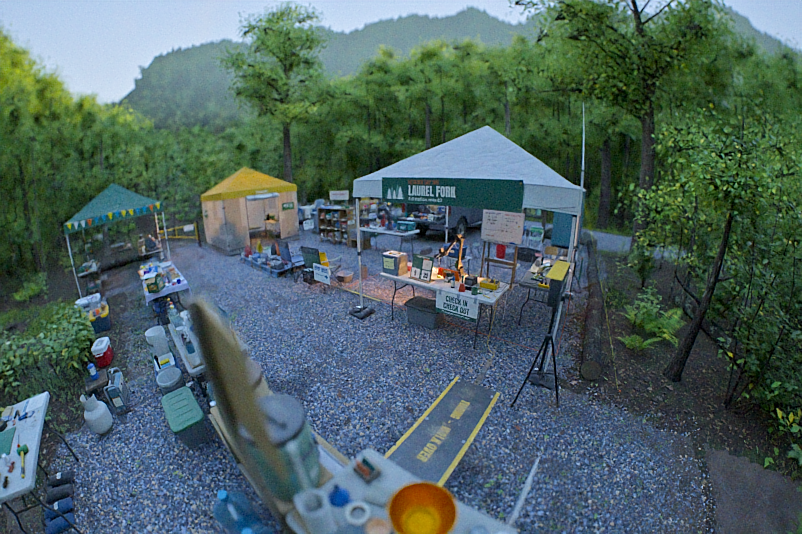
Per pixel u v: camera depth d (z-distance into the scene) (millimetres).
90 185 7456
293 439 1002
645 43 4107
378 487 1156
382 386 2978
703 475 1119
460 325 4263
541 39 7374
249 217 11773
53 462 1087
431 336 3973
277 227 11872
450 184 3077
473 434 2271
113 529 922
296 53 12244
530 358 3312
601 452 1805
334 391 2888
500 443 2140
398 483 1184
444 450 2126
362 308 4669
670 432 1704
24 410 866
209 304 4953
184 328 2180
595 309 3857
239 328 4118
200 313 656
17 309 3651
